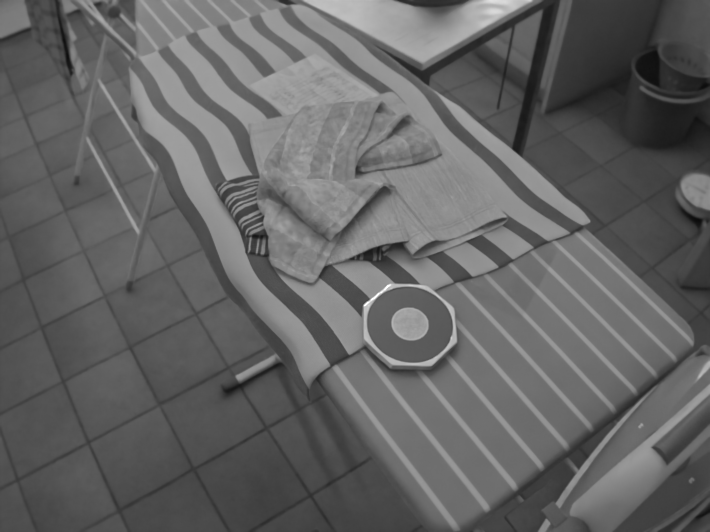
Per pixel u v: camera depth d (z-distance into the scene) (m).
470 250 0.745
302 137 0.839
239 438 1.519
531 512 0.566
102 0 1.691
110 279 1.808
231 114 0.893
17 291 1.774
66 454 1.476
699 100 2.008
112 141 2.182
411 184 0.804
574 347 0.666
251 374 1.605
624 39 2.273
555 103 2.295
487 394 0.631
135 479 1.444
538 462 0.586
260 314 0.697
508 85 2.410
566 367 0.651
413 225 0.748
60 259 1.851
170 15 1.069
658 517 0.520
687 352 0.665
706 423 0.463
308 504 1.423
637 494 0.448
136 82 0.940
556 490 0.579
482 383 0.639
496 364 0.653
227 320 1.730
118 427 1.527
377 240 0.727
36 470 1.445
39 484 1.422
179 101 0.913
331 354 0.656
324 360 0.650
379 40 1.076
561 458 0.595
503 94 2.372
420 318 0.673
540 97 2.342
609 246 1.914
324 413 1.566
